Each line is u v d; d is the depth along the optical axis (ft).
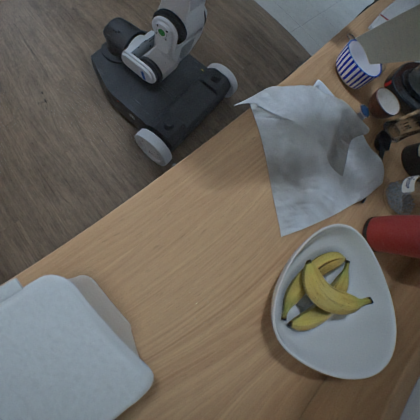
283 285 1.223
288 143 1.586
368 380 1.040
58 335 0.664
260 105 1.655
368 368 0.958
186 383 1.125
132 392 0.602
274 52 5.459
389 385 1.002
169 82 4.455
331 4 6.388
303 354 1.000
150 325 1.261
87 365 0.631
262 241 1.415
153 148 4.061
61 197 4.385
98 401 0.589
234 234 1.429
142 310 1.290
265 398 1.095
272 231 1.432
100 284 1.331
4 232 4.155
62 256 1.371
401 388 0.991
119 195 4.425
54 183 4.454
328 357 1.007
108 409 0.583
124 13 5.641
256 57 5.378
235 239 1.420
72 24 5.522
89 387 0.603
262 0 6.044
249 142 1.599
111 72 4.490
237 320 1.264
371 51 1.216
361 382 1.046
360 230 1.416
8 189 4.390
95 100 4.942
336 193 1.497
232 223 1.448
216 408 1.077
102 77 4.456
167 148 4.072
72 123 4.793
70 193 4.411
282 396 1.100
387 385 1.004
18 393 0.588
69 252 1.380
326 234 1.254
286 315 1.114
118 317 1.128
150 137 4.051
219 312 1.285
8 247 4.078
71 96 4.959
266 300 1.298
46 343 0.650
